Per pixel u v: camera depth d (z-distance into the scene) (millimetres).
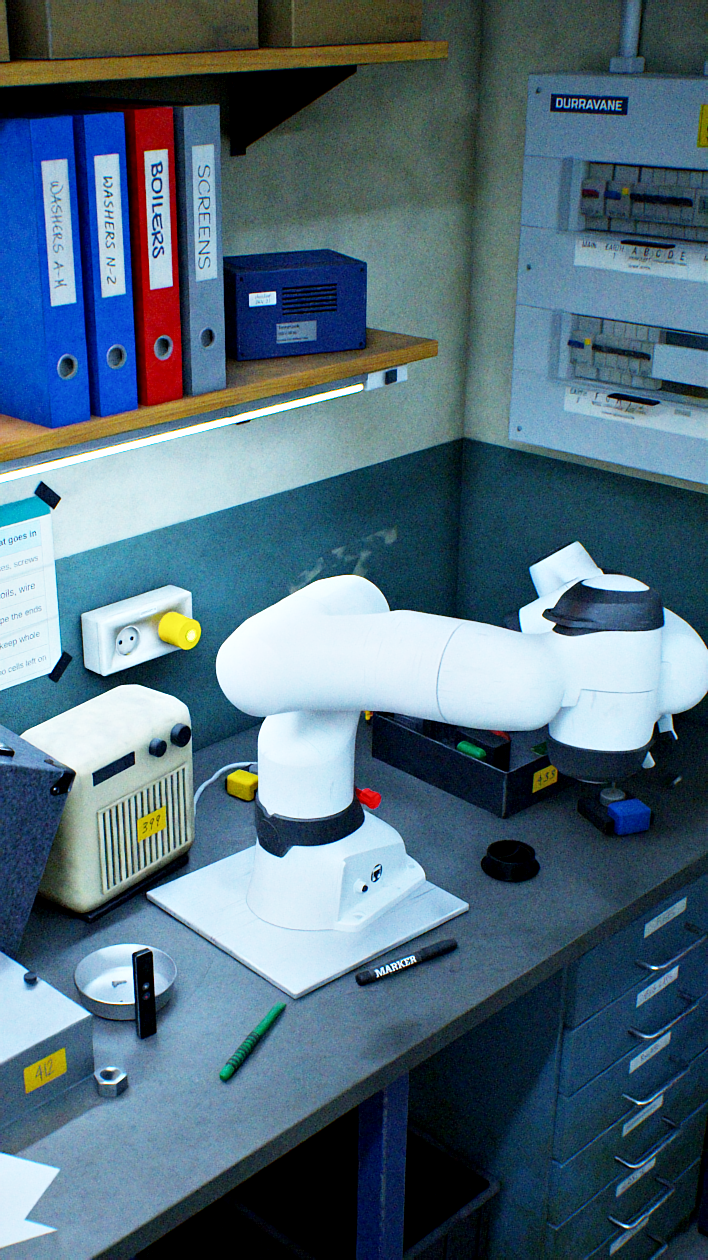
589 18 2088
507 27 2185
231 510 2158
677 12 1995
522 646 1549
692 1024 2254
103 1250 1361
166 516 2077
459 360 2404
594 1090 2094
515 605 2495
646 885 1894
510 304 2324
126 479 2009
